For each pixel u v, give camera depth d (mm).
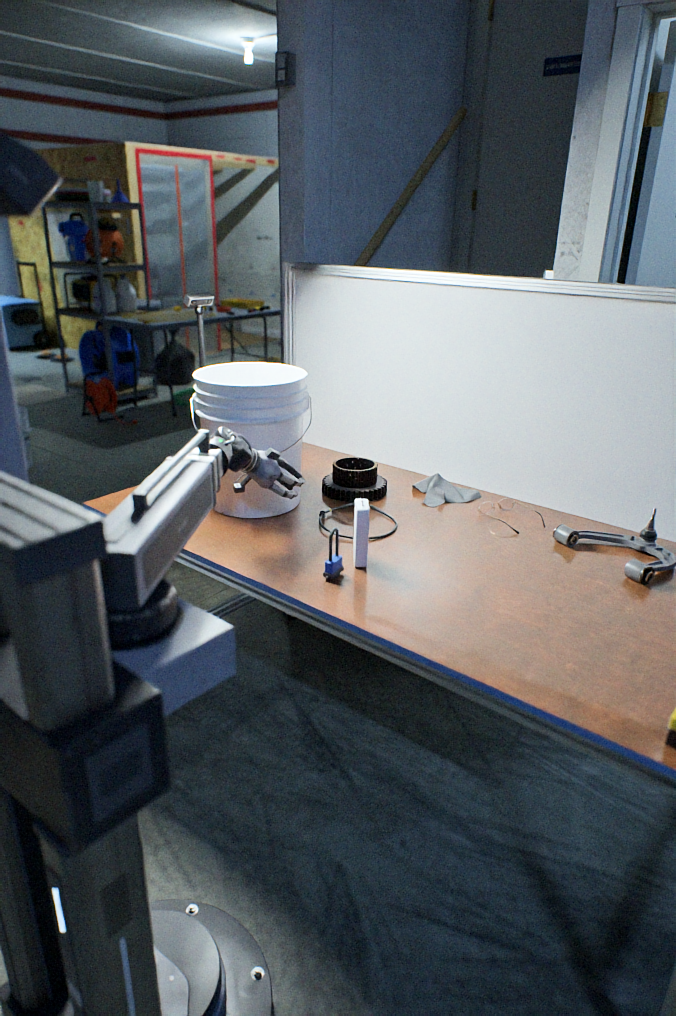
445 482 2081
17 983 1248
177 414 5710
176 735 2181
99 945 983
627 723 1141
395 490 2105
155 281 10126
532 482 2005
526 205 3321
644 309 1683
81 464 4527
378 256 3168
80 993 1009
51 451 4763
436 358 2088
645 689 1225
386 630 1386
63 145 8873
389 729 2224
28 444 4419
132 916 1020
